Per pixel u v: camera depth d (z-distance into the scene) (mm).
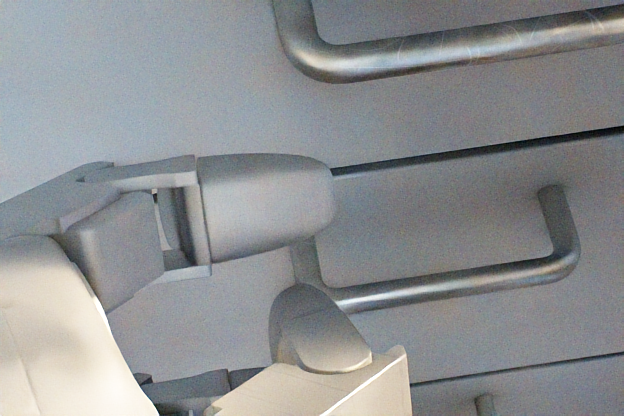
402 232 437
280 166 262
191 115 348
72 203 243
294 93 347
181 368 516
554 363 594
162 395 277
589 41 286
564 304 524
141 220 248
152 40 314
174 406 275
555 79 363
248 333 495
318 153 378
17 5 295
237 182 258
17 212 241
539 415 659
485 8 326
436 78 352
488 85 360
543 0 328
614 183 430
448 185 411
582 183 426
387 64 281
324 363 222
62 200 246
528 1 327
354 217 420
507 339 550
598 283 509
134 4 301
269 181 260
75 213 238
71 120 340
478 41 282
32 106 332
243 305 470
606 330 560
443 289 404
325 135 369
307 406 207
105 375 184
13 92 325
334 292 403
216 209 257
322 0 311
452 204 424
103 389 181
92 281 238
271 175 260
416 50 281
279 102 349
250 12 311
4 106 330
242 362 522
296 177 262
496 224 444
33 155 353
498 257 470
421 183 407
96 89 329
